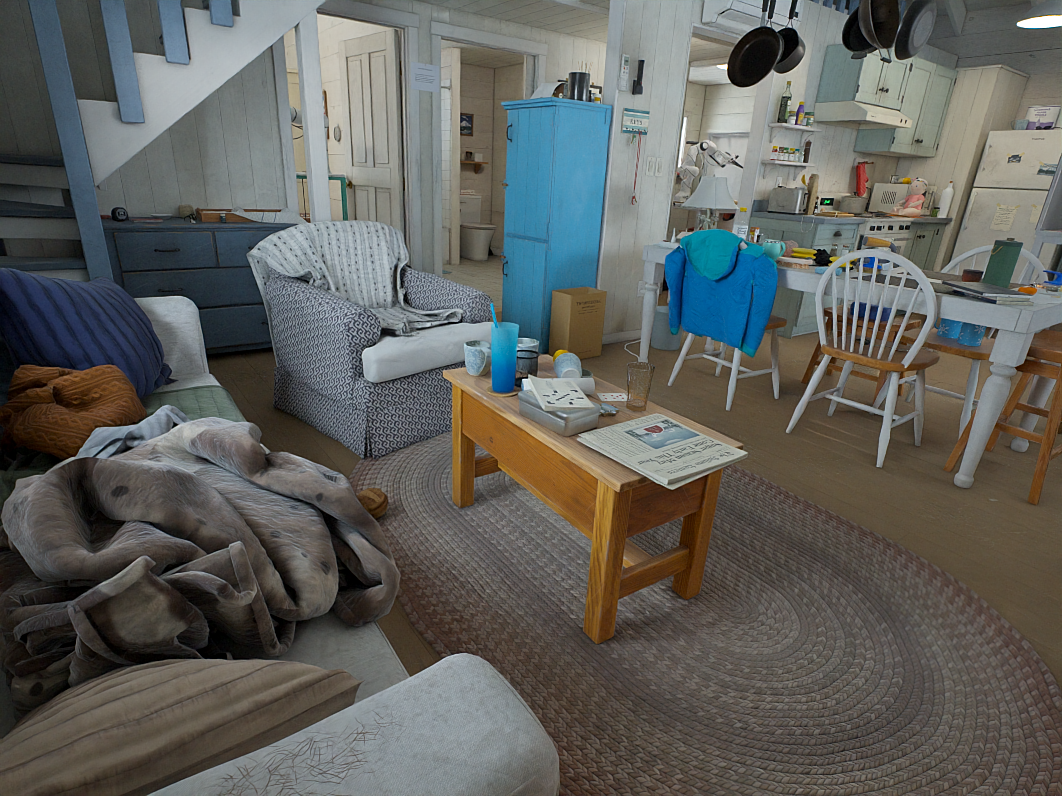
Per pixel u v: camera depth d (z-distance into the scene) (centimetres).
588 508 145.6
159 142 334.8
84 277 271.2
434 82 412.1
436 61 408.5
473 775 49.0
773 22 401.5
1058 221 435.1
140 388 168.5
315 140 309.7
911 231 525.5
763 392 343.8
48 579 73.6
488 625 156.1
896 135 506.5
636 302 431.5
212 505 87.2
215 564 74.7
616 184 385.0
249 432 104.3
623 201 393.1
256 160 365.7
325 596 90.9
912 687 143.7
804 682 143.3
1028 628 166.3
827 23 456.0
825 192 528.3
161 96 266.8
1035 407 261.1
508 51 445.8
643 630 157.4
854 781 120.2
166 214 337.0
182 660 68.7
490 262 772.1
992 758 126.4
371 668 87.2
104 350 161.7
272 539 90.7
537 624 157.4
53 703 61.1
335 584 93.5
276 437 257.5
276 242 259.7
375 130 439.6
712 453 142.4
